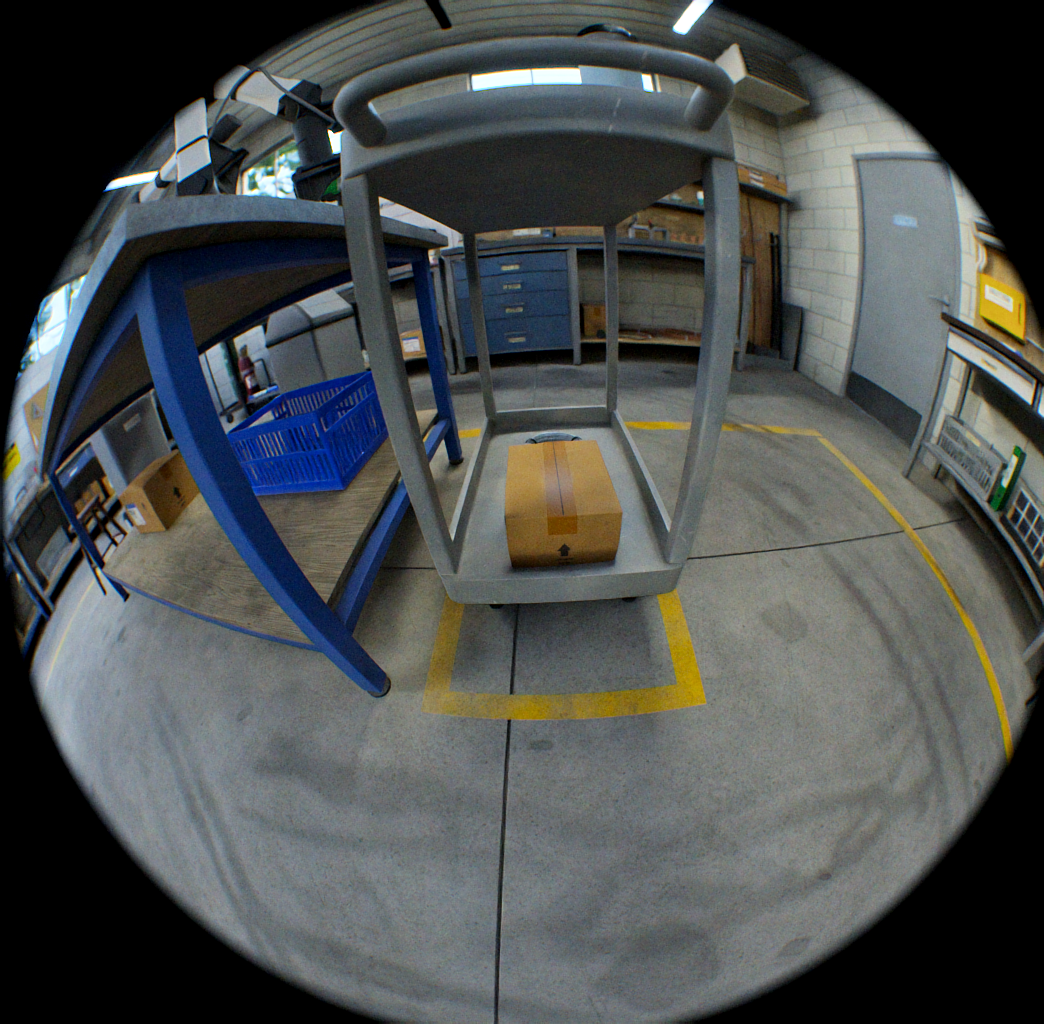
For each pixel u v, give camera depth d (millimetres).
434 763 451
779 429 1333
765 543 790
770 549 771
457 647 644
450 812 381
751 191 1482
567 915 227
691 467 417
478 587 542
